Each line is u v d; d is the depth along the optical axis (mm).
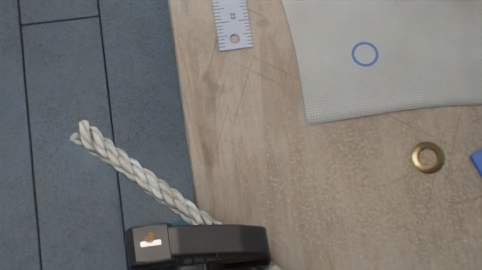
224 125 854
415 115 856
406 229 826
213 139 850
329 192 836
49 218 1722
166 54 1813
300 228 827
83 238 1712
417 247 822
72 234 1714
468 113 857
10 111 1781
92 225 1718
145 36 1824
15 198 1733
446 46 874
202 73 868
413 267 817
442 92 861
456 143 848
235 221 829
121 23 1831
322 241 823
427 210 831
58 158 1754
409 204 833
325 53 872
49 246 1708
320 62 870
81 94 1790
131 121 1775
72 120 1775
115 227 1717
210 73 868
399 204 833
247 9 886
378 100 859
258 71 869
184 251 751
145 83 1796
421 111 857
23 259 1701
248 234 777
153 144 1762
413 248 822
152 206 1728
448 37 877
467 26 880
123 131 1769
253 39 878
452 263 818
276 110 858
